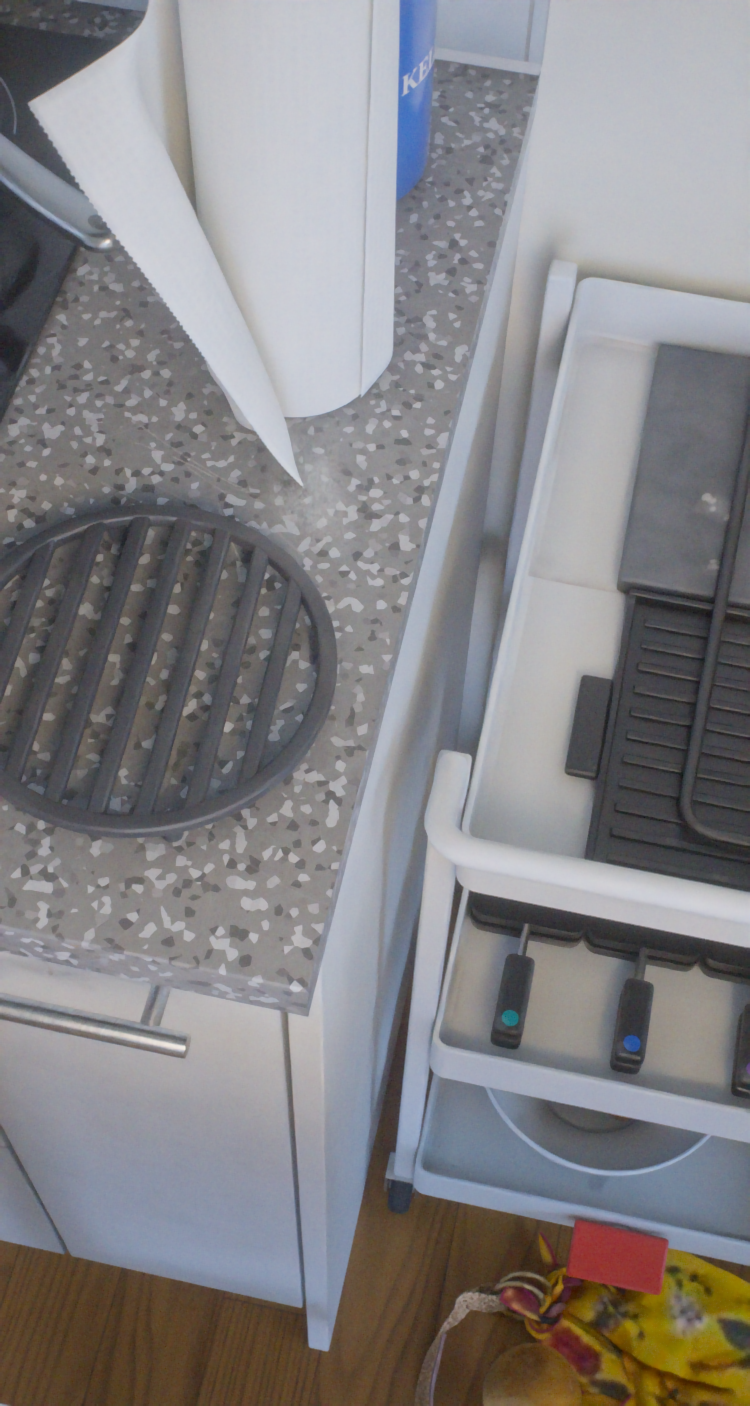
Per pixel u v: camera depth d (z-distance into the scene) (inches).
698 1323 58.82
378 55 27.85
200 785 28.99
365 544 32.72
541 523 42.65
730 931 36.31
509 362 49.31
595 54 40.08
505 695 39.87
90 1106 39.97
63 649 30.49
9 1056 38.03
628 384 45.29
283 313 31.82
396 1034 63.65
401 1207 59.90
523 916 49.43
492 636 61.21
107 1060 36.80
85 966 28.94
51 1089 39.48
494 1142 58.57
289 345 32.54
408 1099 52.32
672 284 45.53
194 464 33.65
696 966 49.56
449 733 59.39
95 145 26.34
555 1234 61.15
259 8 26.28
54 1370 58.18
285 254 30.56
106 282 36.25
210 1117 38.72
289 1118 37.89
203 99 28.46
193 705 30.65
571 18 39.40
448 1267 60.42
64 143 26.36
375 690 30.94
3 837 29.12
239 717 30.55
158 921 28.37
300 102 27.78
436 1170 57.99
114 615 30.82
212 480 33.45
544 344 44.88
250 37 26.77
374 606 31.94
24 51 39.86
